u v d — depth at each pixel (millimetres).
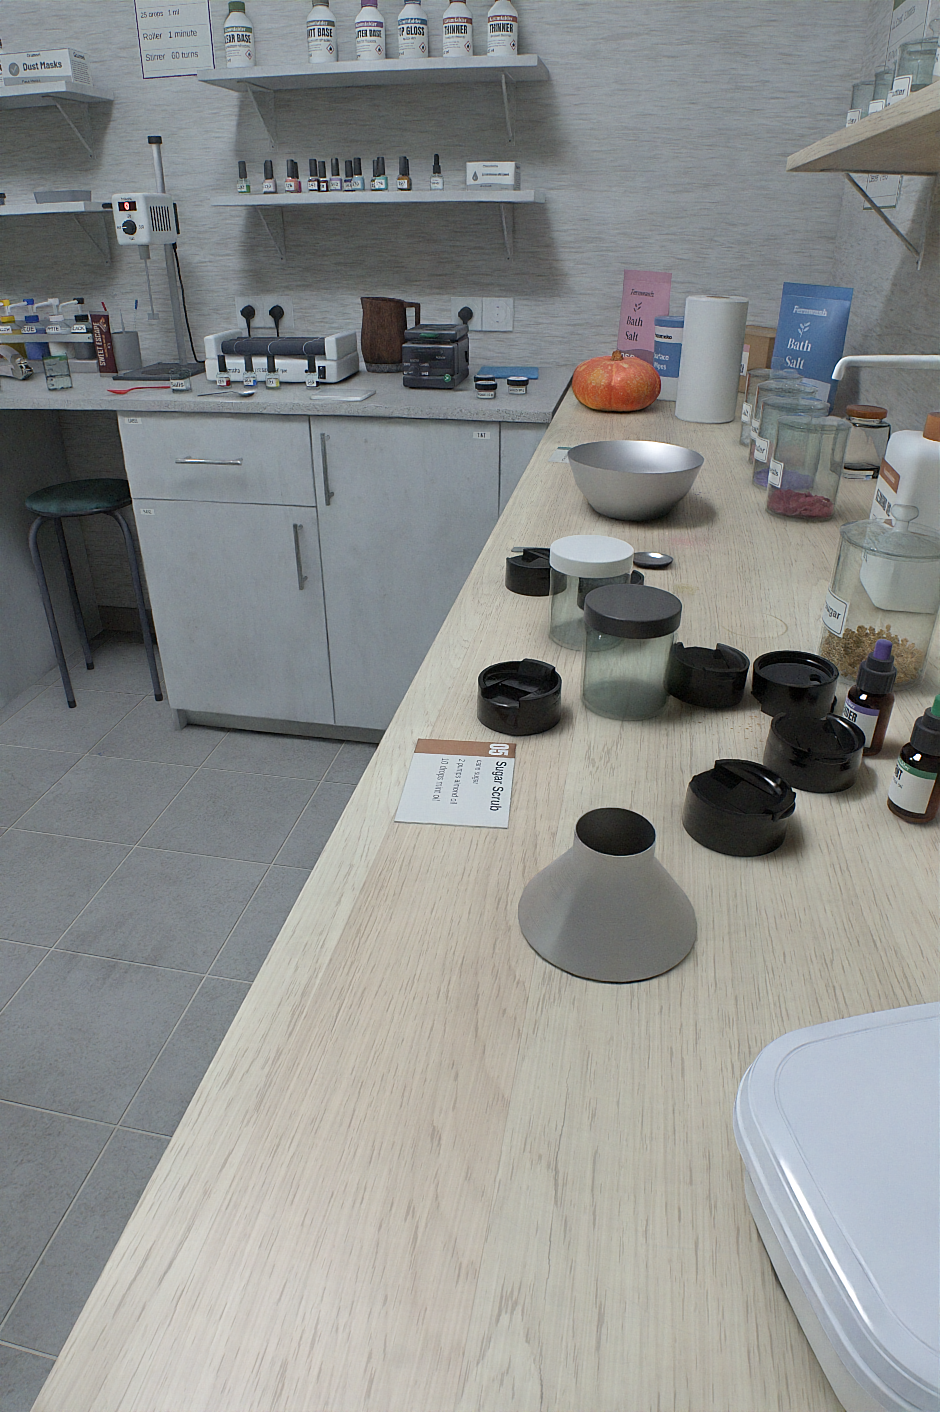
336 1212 347
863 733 615
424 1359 299
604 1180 360
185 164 2261
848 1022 347
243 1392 289
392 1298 318
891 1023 346
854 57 1886
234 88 2088
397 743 664
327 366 2058
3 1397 1015
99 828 2038
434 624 2099
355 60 2074
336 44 1953
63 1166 1295
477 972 463
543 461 1422
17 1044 1493
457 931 490
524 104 2058
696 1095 396
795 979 457
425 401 1890
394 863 541
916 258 1364
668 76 1975
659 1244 336
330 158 2194
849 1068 326
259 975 460
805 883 523
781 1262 312
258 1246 335
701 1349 301
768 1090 320
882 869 534
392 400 1902
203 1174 361
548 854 549
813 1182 287
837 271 2035
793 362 1752
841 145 973
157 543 2132
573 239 2186
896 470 835
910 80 945
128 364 2343
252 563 2111
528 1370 296
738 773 577
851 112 1252
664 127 2028
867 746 639
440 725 687
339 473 1960
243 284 2389
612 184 2109
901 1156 293
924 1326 245
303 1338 305
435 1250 334
